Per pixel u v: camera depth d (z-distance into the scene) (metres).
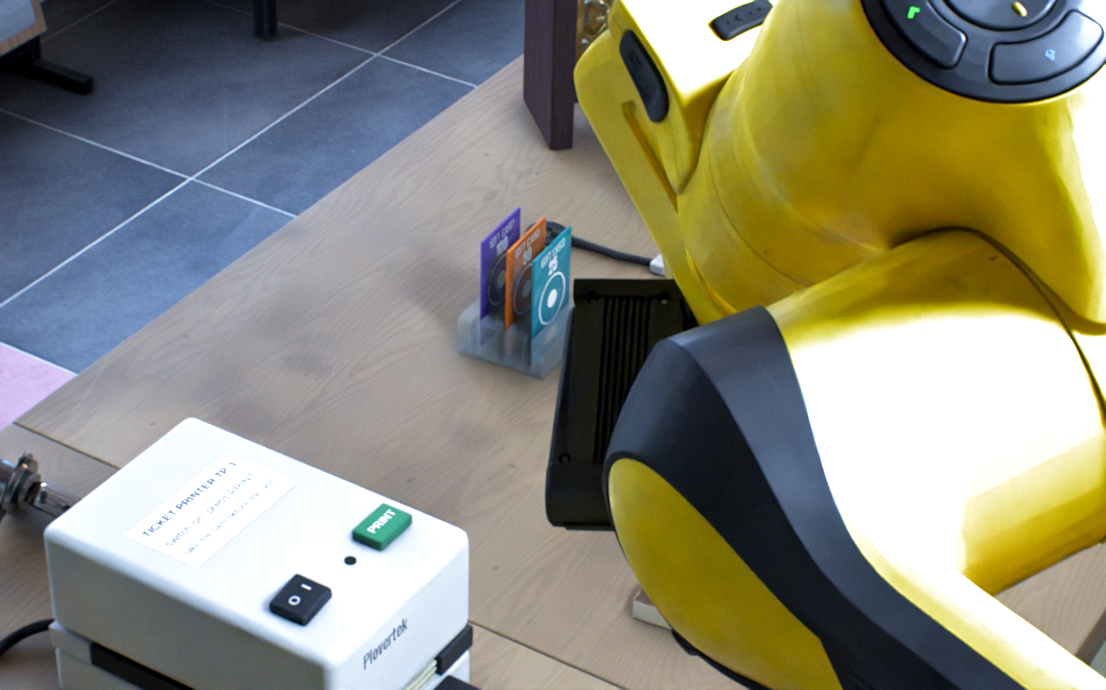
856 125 0.619
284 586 1.267
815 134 0.636
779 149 0.658
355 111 3.924
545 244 1.802
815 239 0.689
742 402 0.596
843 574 0.571
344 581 1.284
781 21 0.645
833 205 0.656
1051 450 0.608
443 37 4.149
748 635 0.601
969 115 0.594
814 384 0.601
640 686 1.404
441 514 1.533
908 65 0.594
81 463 1.569
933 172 0.619
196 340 1.689
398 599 1.277
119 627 1.318
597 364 0.856
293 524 1.323
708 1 0.756
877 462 0.591
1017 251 0.621
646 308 0.861
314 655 1.239
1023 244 0.617
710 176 0.718
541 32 1.901
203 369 1.660
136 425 1.605
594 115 0.861
